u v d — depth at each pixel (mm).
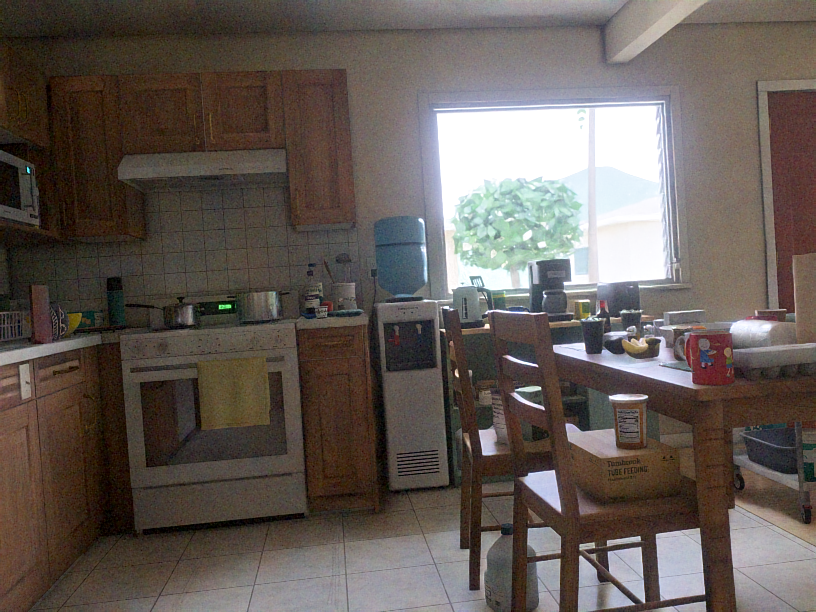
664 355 2321
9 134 2898
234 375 3040
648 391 1975
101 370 3071
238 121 3387
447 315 2425
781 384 1660
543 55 3903
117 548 2983
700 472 1692
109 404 3077
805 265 1881
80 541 2728
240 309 3421
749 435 3234
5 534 2131
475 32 3853
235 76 3381
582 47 3930
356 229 3782
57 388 2605
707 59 4023
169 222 3661
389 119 3803
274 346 3127
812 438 2770
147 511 3075
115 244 3630
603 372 2191
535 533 2836
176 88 3349
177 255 3669
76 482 2731
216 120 3373
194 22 3527
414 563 2610
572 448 1934
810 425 4142
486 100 3853
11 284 3570
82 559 2880
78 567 2793
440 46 3831
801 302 1903
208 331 3087
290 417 3135
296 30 3723
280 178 3602
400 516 3158
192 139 3361
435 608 2235
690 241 4028
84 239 3428
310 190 3438
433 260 3831
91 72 3609
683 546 2603
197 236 3680
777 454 2957
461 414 2704
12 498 2192
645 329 2525
